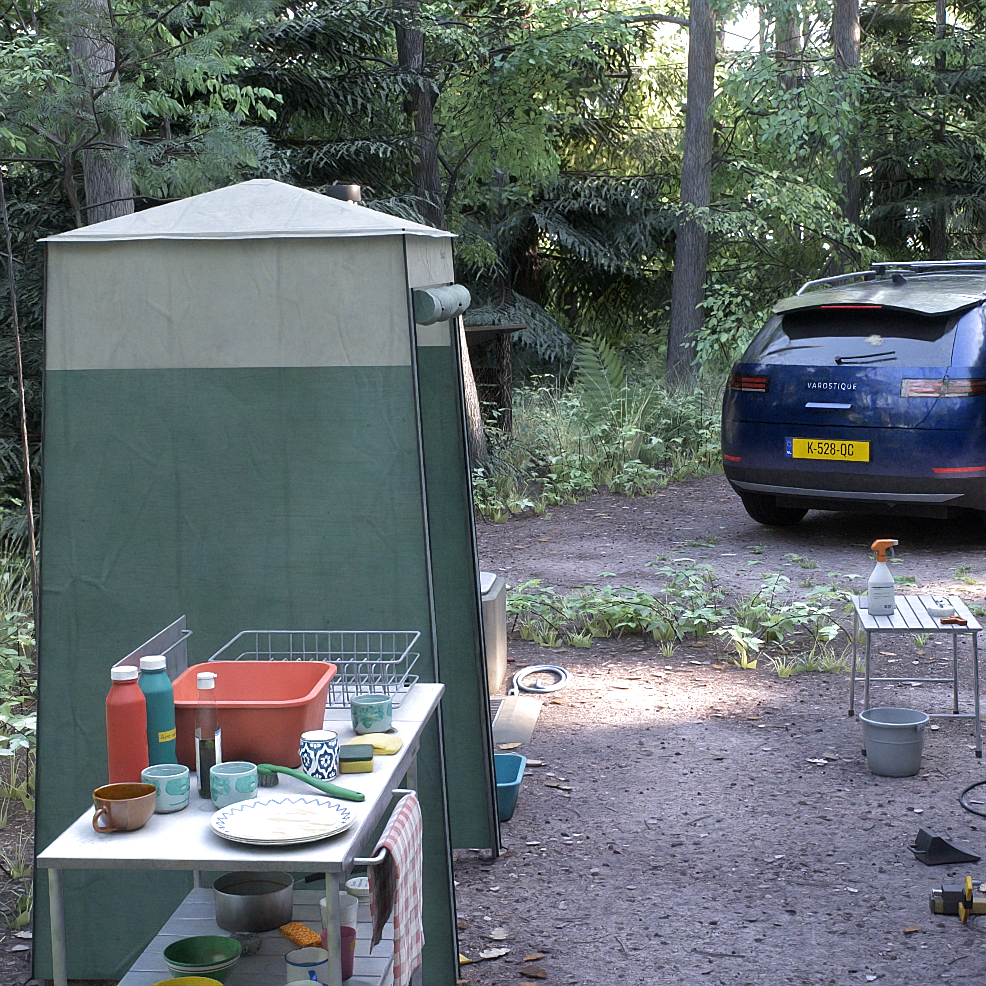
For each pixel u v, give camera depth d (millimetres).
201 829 3203
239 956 3447
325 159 11917
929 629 6414
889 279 11597
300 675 3835
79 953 4577
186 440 4439
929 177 19348
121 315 4431
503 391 15079
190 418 4432
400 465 4384
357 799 3340
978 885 4781
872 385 10497
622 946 4765
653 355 19049
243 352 4407
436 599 5378
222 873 4536
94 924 4574
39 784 4545
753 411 10961
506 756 6118
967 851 5408
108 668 4521
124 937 4573
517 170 13557
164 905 4559
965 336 10503
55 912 3099
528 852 5528
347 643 4460
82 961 4578
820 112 15894
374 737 3702
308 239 4364
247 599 4480
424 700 4092
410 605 4416
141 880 4565
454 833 5505
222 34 7917
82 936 4575
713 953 4697
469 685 5422
